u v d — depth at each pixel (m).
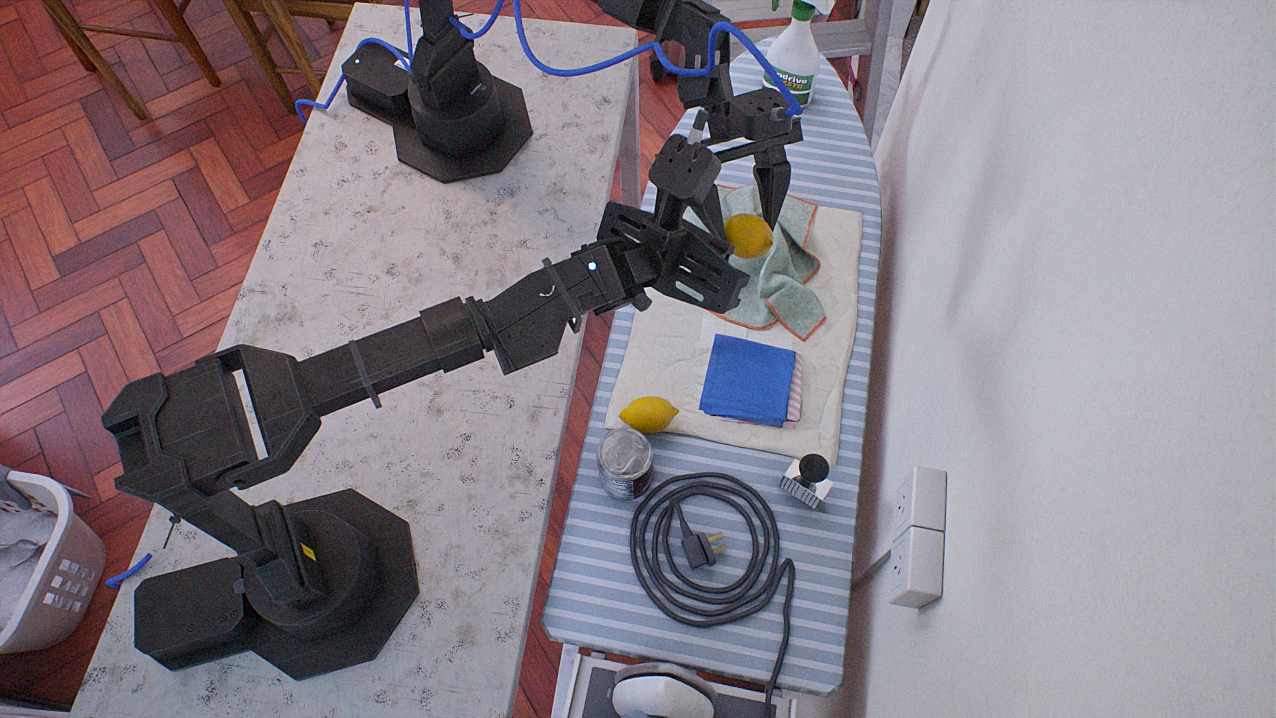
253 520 0.777
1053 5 0.735
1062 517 0.539
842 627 0.991
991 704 0.602
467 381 1.096
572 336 1.124
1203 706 0.367
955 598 0.720
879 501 1.087
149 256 2.268
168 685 0.935
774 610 0.999
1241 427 0.374
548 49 1.353
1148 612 0.422
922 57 1.338
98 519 1.952
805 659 0.975
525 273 1.168
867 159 1.294
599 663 0.986
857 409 1.112
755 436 1.093
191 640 0.904
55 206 2.343
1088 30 0.641
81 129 2.464
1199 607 0.381
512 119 1.278
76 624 1.834
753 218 0.876
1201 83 0.460
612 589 1.011
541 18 2.651
